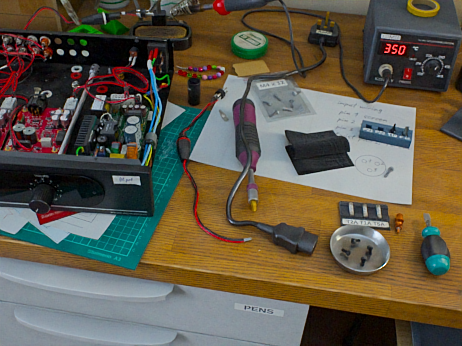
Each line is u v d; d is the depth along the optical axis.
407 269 0.652
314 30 0.981
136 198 0.668
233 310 0.702
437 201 0.730
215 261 0.653
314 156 0.770
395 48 0.862
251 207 0.714
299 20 1.051
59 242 0.663
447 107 0.873
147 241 0.668
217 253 0.661
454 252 0.671
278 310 0.684
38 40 0.861
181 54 0.959
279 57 0.961
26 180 0.654
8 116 0.776
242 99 0.808
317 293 0.637
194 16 1.052
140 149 0.735
